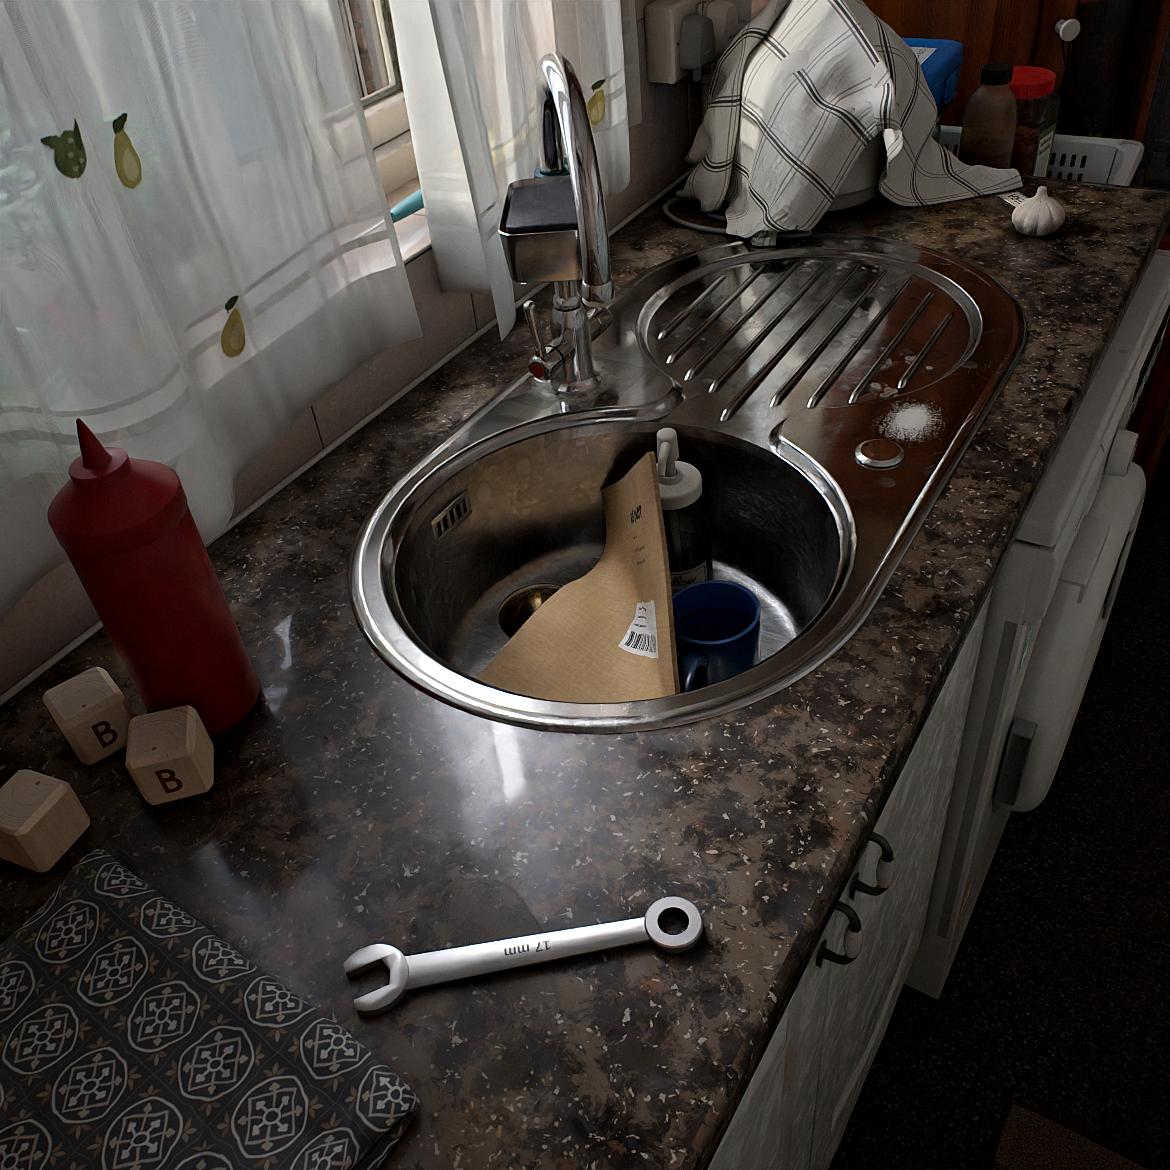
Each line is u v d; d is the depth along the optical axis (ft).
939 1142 4.507
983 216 4.299
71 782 2.442
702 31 4.265
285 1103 1.812
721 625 3.184
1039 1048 4.764
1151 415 7.055
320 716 2.530
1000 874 5.437
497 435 3.385
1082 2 5.261
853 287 3.975
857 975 3.238
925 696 2.418
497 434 3.385
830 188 4.163
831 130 4.043
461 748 2.416
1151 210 4.205
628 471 3.541
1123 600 6.843
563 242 2.801
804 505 3.169
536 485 3.509
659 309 3.989
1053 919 5.225
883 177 4.274
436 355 3.752
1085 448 3.425
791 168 4.108
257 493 3.213
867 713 2.389
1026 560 3.271
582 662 3.190
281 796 2.357
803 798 2.230
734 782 2.277
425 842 2.230
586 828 2.221
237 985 1.973
